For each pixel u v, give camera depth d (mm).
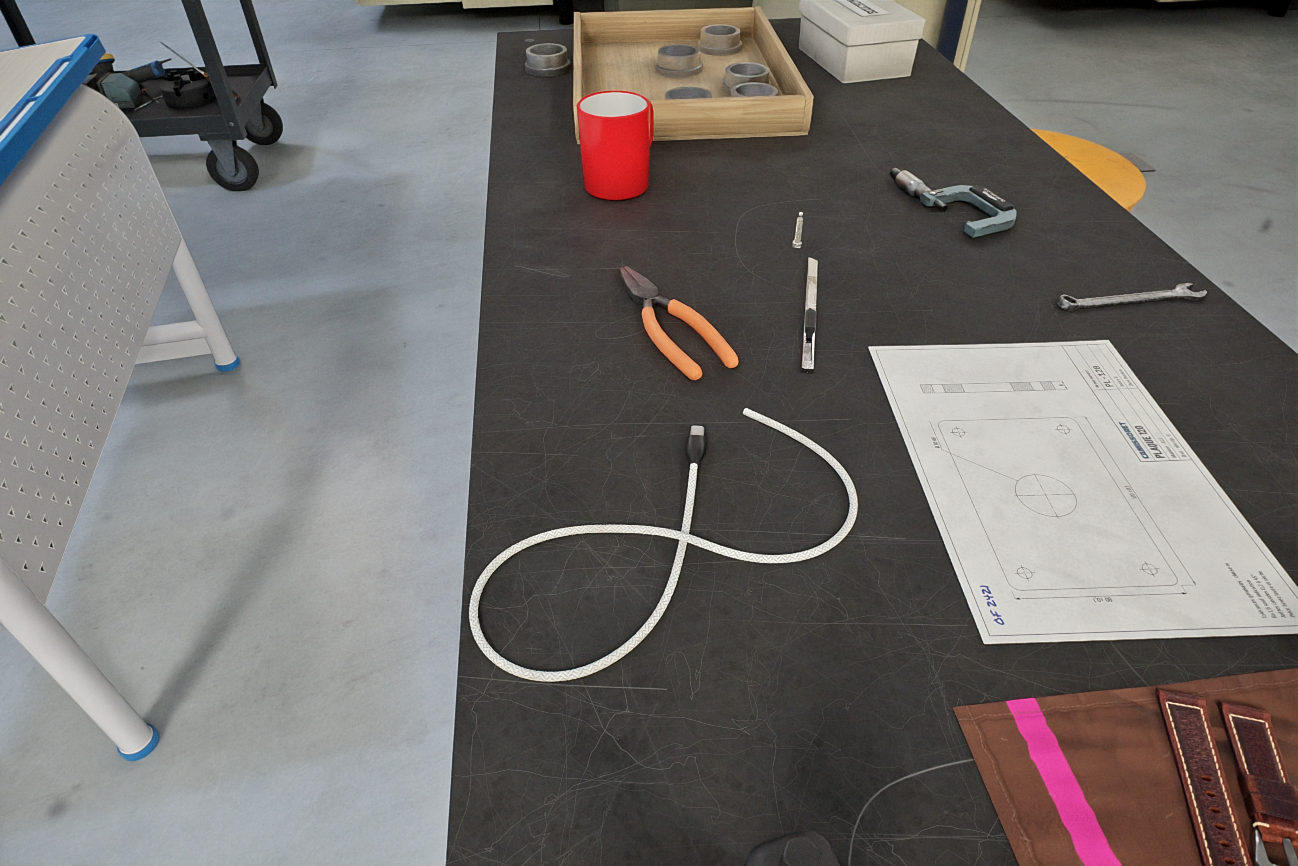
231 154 2677
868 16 1160
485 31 4085
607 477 591
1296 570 521
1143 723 444
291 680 1388
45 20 4321
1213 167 2828
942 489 576
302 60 3788
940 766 429
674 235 854
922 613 500
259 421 1889
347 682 1384
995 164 973
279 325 2179
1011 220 840
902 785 422
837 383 668
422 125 3192
